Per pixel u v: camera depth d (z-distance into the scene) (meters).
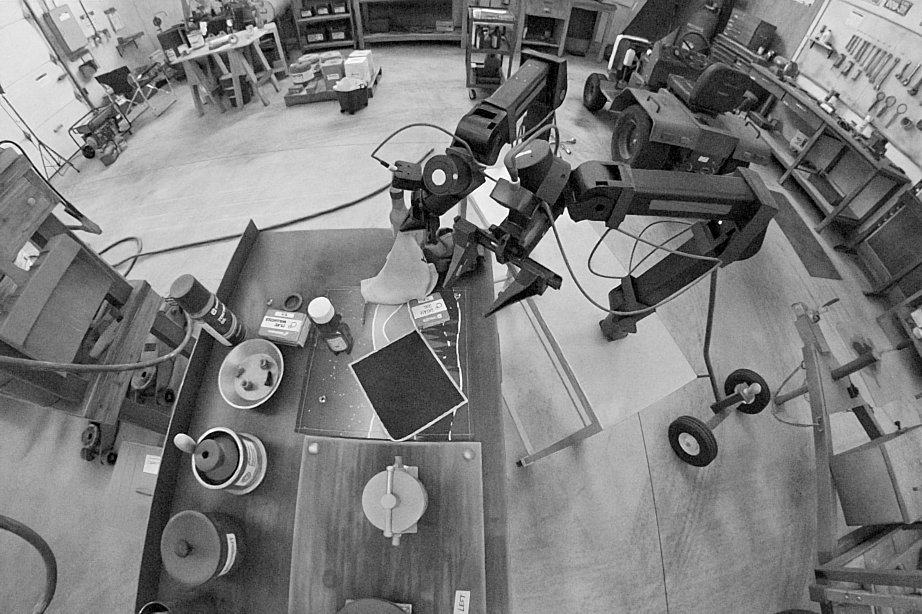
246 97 3.091
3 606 0.572
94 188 2.333
